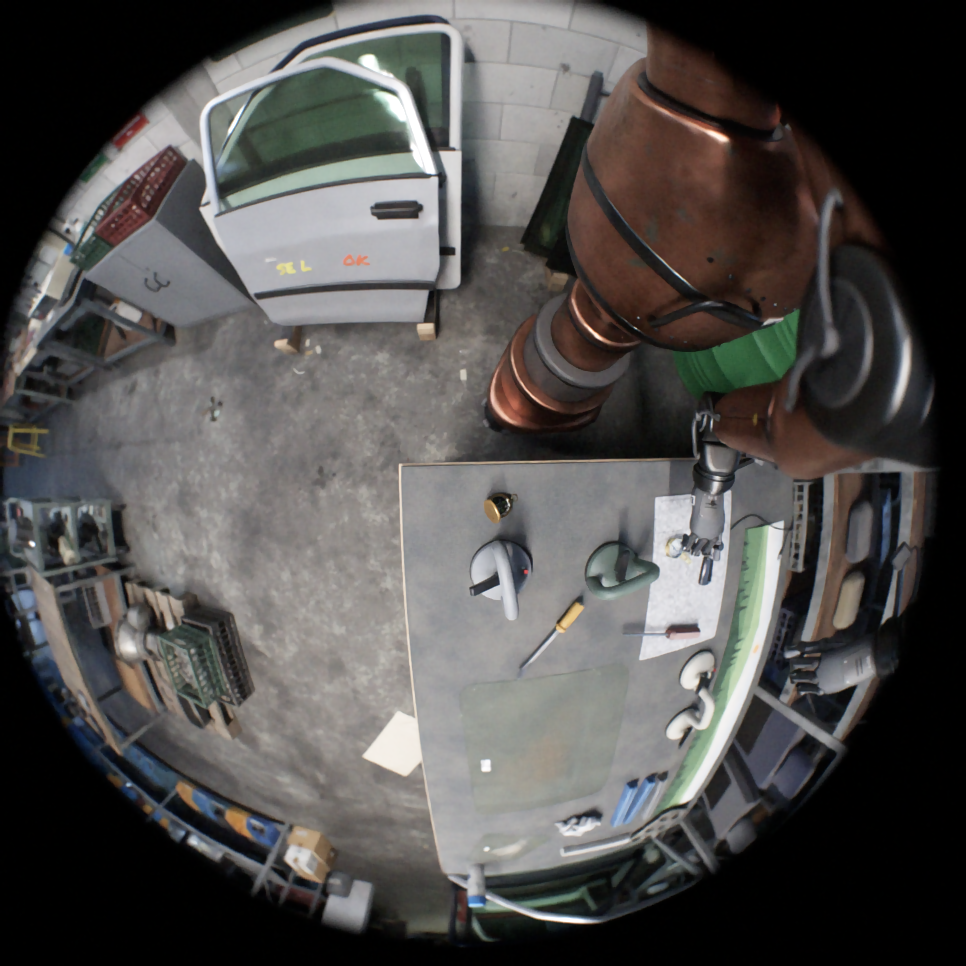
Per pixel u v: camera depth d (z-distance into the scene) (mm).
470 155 946
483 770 508
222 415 1404
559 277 1306
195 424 1401
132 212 434
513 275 1438
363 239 855
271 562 1376
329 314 1236
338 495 1392
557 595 531
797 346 90
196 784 1253
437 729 518
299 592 1372
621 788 506
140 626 1032
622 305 352
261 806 1271
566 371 736
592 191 260
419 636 527
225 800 1256
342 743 1332
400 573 1380
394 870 1240
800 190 72
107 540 1192
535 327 751
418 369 1415
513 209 1311
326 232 812
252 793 1280
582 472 540
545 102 621
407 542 534
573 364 734
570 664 526
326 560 1380
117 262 601
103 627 1125
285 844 1083
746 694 513
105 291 1017
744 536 536
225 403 1406
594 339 583
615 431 1410
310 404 1407
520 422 1145
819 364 71
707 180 130
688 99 77
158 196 503
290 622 1364
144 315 1240
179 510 1381
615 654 526
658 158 149
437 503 537
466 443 1404
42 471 1370
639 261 266
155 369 1414
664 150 137
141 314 1220
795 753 351
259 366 1414
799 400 104
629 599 531
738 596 527
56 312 520
